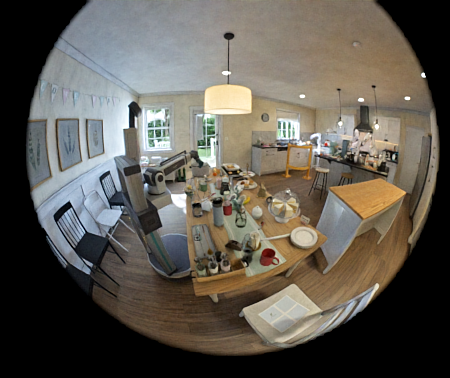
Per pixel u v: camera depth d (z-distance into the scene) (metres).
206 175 1.970
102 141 1.406
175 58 1.495
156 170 0.841
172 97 3.306
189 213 1.042
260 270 0.492
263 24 0.846
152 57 1.304
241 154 4.300
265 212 1.078
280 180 3.580
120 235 1.127
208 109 1.091
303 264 0.937
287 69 1.872
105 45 0.588
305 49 1.146
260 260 0.542
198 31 0.962
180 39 1.056
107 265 0.512
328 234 0.935
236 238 0.773
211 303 0.552
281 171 4.333
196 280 0.414
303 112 4.960
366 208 0.599
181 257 0.931
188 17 0.709
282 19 0.716
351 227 0.633
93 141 1.148
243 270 0.463
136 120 2.981
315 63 1.429
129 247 0.995
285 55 1.418
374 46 0.404
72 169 0.644
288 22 0.739
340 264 0.698
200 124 3.683
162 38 0.949
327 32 0.676
